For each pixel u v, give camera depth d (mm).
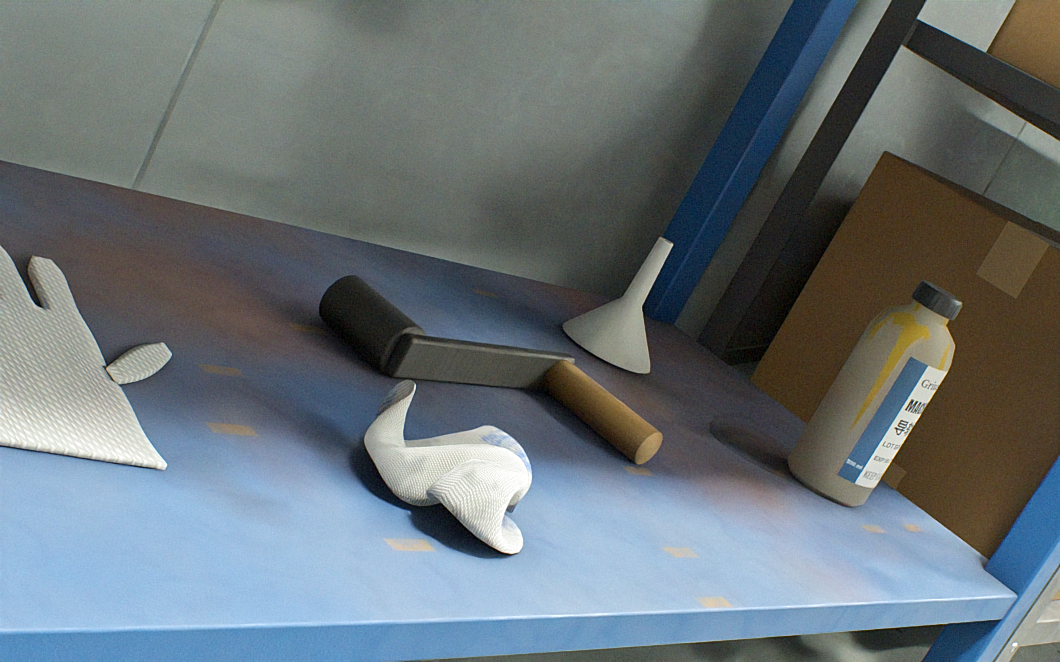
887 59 1438
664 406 1189
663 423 1144
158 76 1059
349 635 640
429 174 1281
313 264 1084
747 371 1787
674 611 818
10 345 709
